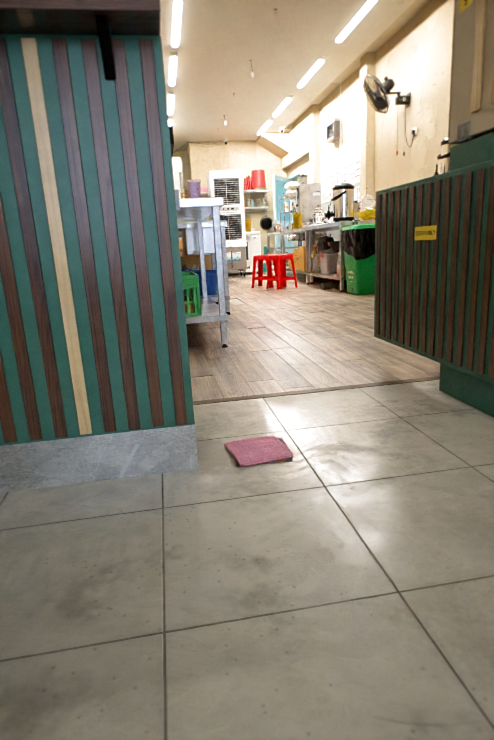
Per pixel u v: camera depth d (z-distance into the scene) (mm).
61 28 1049
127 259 1211
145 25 1056
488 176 1507
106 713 658
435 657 717
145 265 1215
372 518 1083
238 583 898
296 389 2068
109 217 1175
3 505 1230
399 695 661
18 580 940
